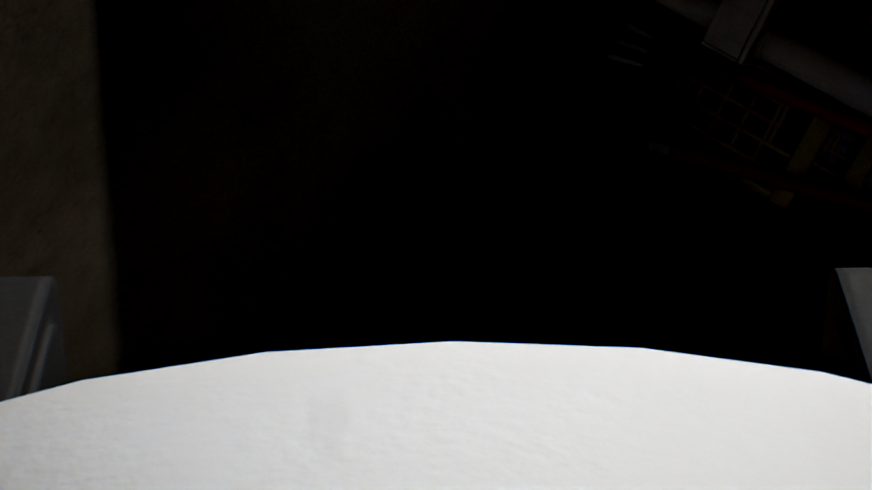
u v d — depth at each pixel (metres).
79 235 2.410
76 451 0.060
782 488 0.058
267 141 2.663
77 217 2.388
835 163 4.306
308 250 2.910
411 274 3.241
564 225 3.683
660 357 0.065
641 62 3.424
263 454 0.058
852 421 0.062
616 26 3.429
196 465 0.058
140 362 2.675
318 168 2.814
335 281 3.030
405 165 3.031
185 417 0.061
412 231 3.165
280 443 0.059
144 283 2.585
